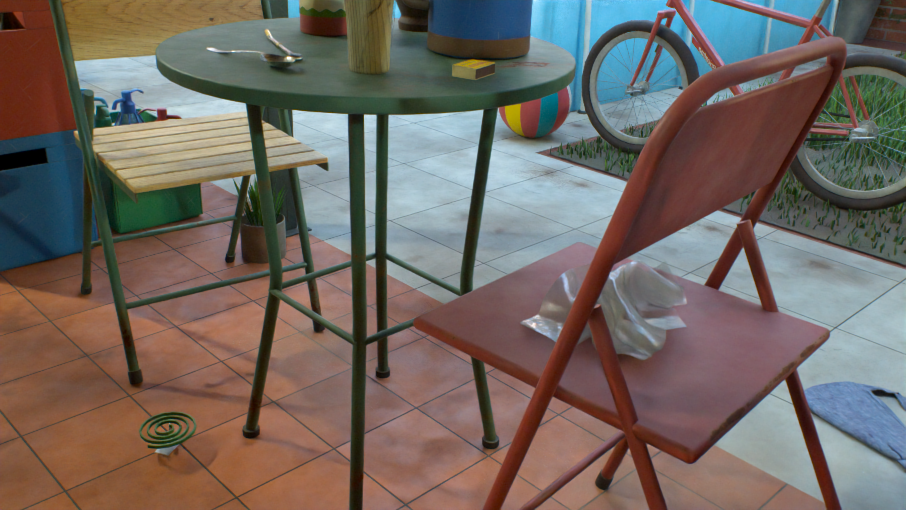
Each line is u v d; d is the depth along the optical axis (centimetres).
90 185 164.1
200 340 188.7
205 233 243.7
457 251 239.3
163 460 150.5
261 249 225.1
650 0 407.9
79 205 223.4
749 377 99.0
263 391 154.5
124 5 165.3
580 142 335.8
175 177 153.9
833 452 160.8
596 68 331.1
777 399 176.5
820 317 211.3
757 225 267.2
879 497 149.5
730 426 91.1
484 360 102.0
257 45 127.2
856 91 274.6
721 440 162.6
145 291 209.3
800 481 152.5
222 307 203.2
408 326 136.1
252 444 155.5
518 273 122.4
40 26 203.1
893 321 211.0
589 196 285.8
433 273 225.4
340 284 217.1
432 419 164.8
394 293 213.6
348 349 187.7
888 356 195.0
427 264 230.4
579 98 391.3
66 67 160.0
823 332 110.0
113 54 164.7
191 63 113.7
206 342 188.0
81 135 162.2
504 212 268.8
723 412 92.1
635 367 99.9
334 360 183.2
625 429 90.0
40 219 217.6
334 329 133.5
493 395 173.3
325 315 201.6
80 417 161.2
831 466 156.9
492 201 277.6
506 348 102.7
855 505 147.3
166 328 193.0
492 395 173.3
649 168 76.6
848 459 159.0
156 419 154.2
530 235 252.3
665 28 307.1
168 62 113.6
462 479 148.8
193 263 225.0
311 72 112.0
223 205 264.4
